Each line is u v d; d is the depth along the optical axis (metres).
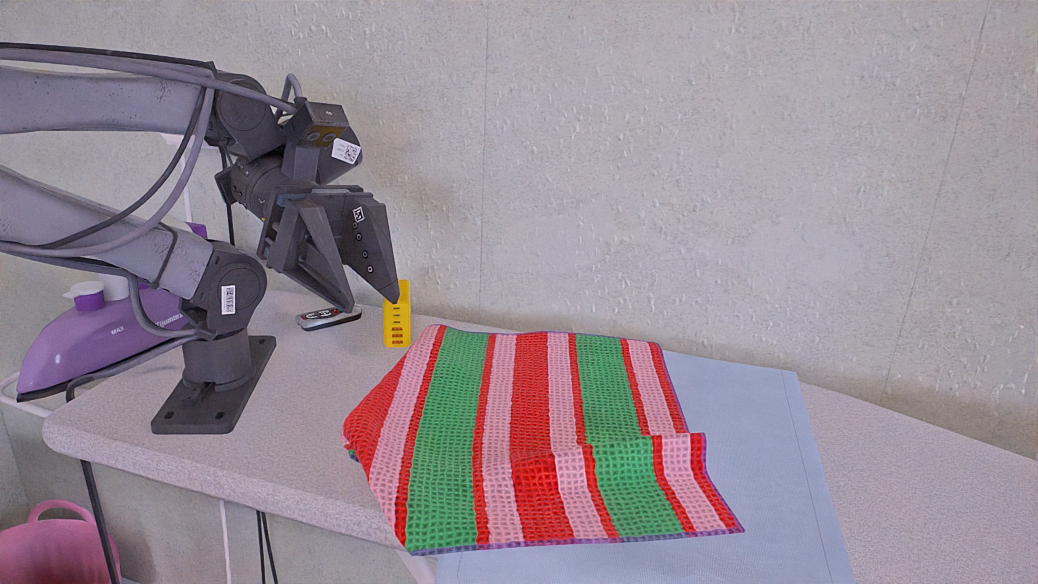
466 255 0.936
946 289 0.766
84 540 1.396
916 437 0.666
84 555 1.405
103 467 1.353
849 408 0.714
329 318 0.847
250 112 0.612
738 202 0.803
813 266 0.802
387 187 0.937
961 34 0.677
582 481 0.572
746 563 0.497
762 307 0.838
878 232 0.767
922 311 0.782
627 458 0.585
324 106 0.611
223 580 1.362
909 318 0.789
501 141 0.865
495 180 0.886
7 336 1.303
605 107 0.811
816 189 0.772
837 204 0.770
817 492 0.578
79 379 0.699
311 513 0.549
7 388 1.362
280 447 0.612
